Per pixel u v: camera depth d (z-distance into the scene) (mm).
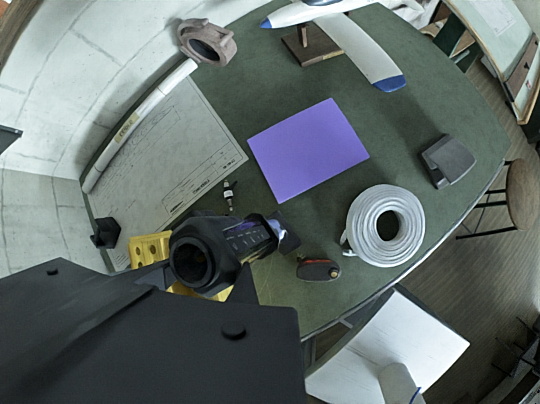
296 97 478
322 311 438
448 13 783
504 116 992
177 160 527
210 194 504
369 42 316
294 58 485
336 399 421
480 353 901
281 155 466
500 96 995
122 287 56
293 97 479
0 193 236
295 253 458
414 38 419
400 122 427
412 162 418
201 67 539
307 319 443
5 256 203
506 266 947
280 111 483
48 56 208
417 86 419
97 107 485
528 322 734
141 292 54
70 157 533
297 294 451
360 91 449
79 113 441
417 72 419
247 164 490
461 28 362
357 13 457
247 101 501
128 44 387
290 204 466
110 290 52
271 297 462
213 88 524
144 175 549
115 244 556
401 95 428
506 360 745
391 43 435
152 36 419
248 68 508
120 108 565
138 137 566
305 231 457
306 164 454
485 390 744
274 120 484
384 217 426
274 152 469
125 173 568
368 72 311
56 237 430
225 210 494
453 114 395
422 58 415
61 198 518
